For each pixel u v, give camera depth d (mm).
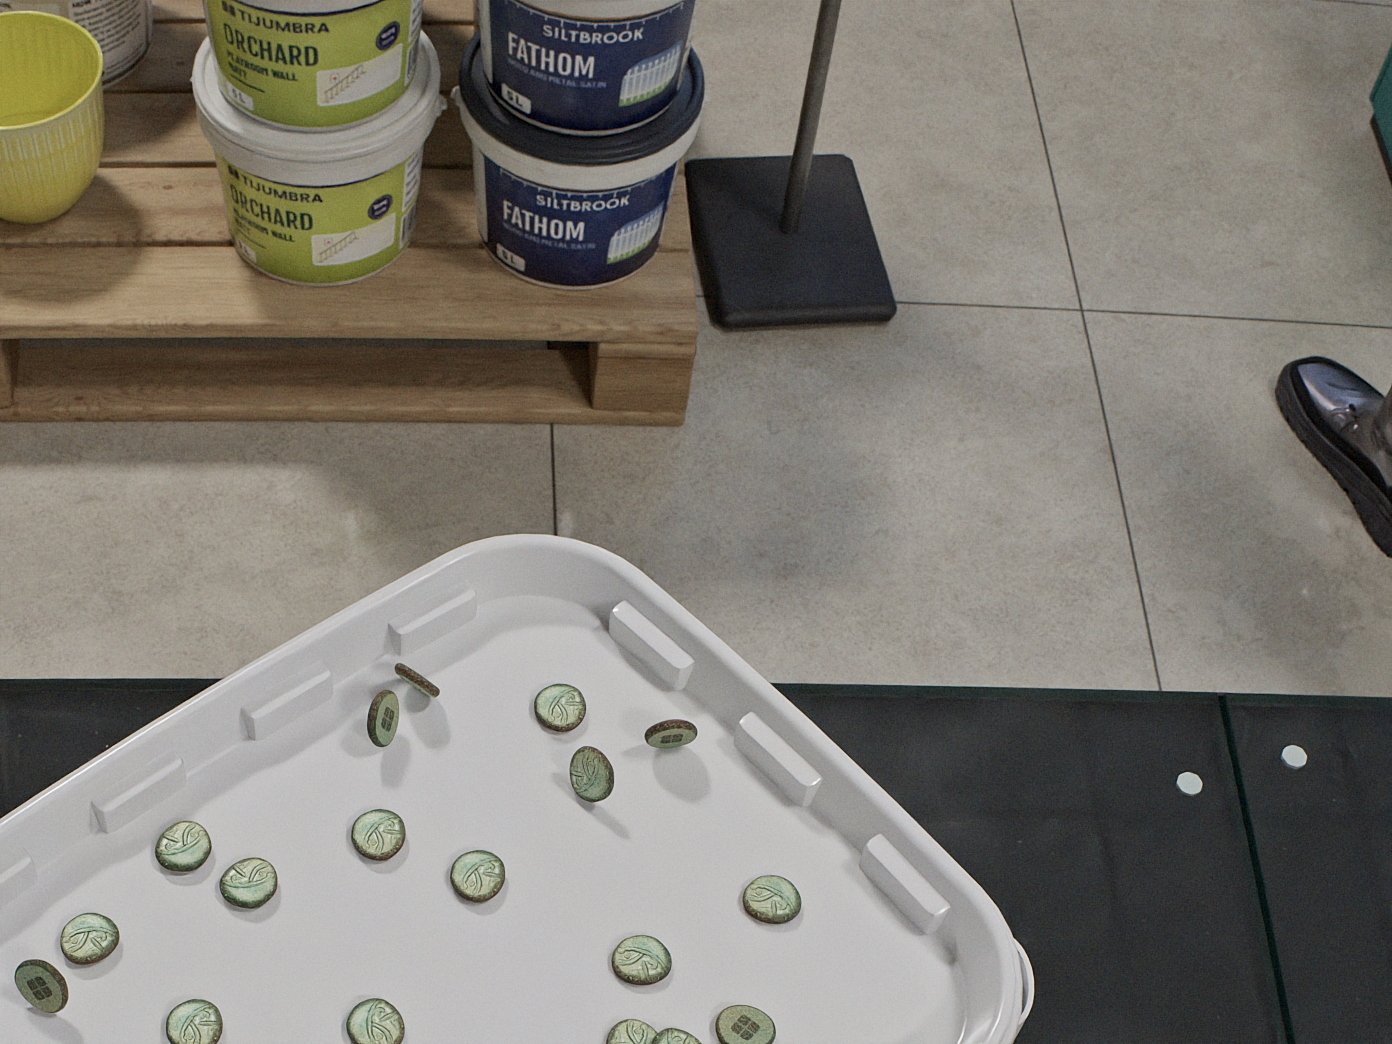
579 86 1963
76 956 615
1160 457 2329
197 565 2203
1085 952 865
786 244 2404
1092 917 872
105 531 2218
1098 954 865
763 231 2412
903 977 629
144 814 642
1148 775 904
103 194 2240
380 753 655
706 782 656
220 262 2200
